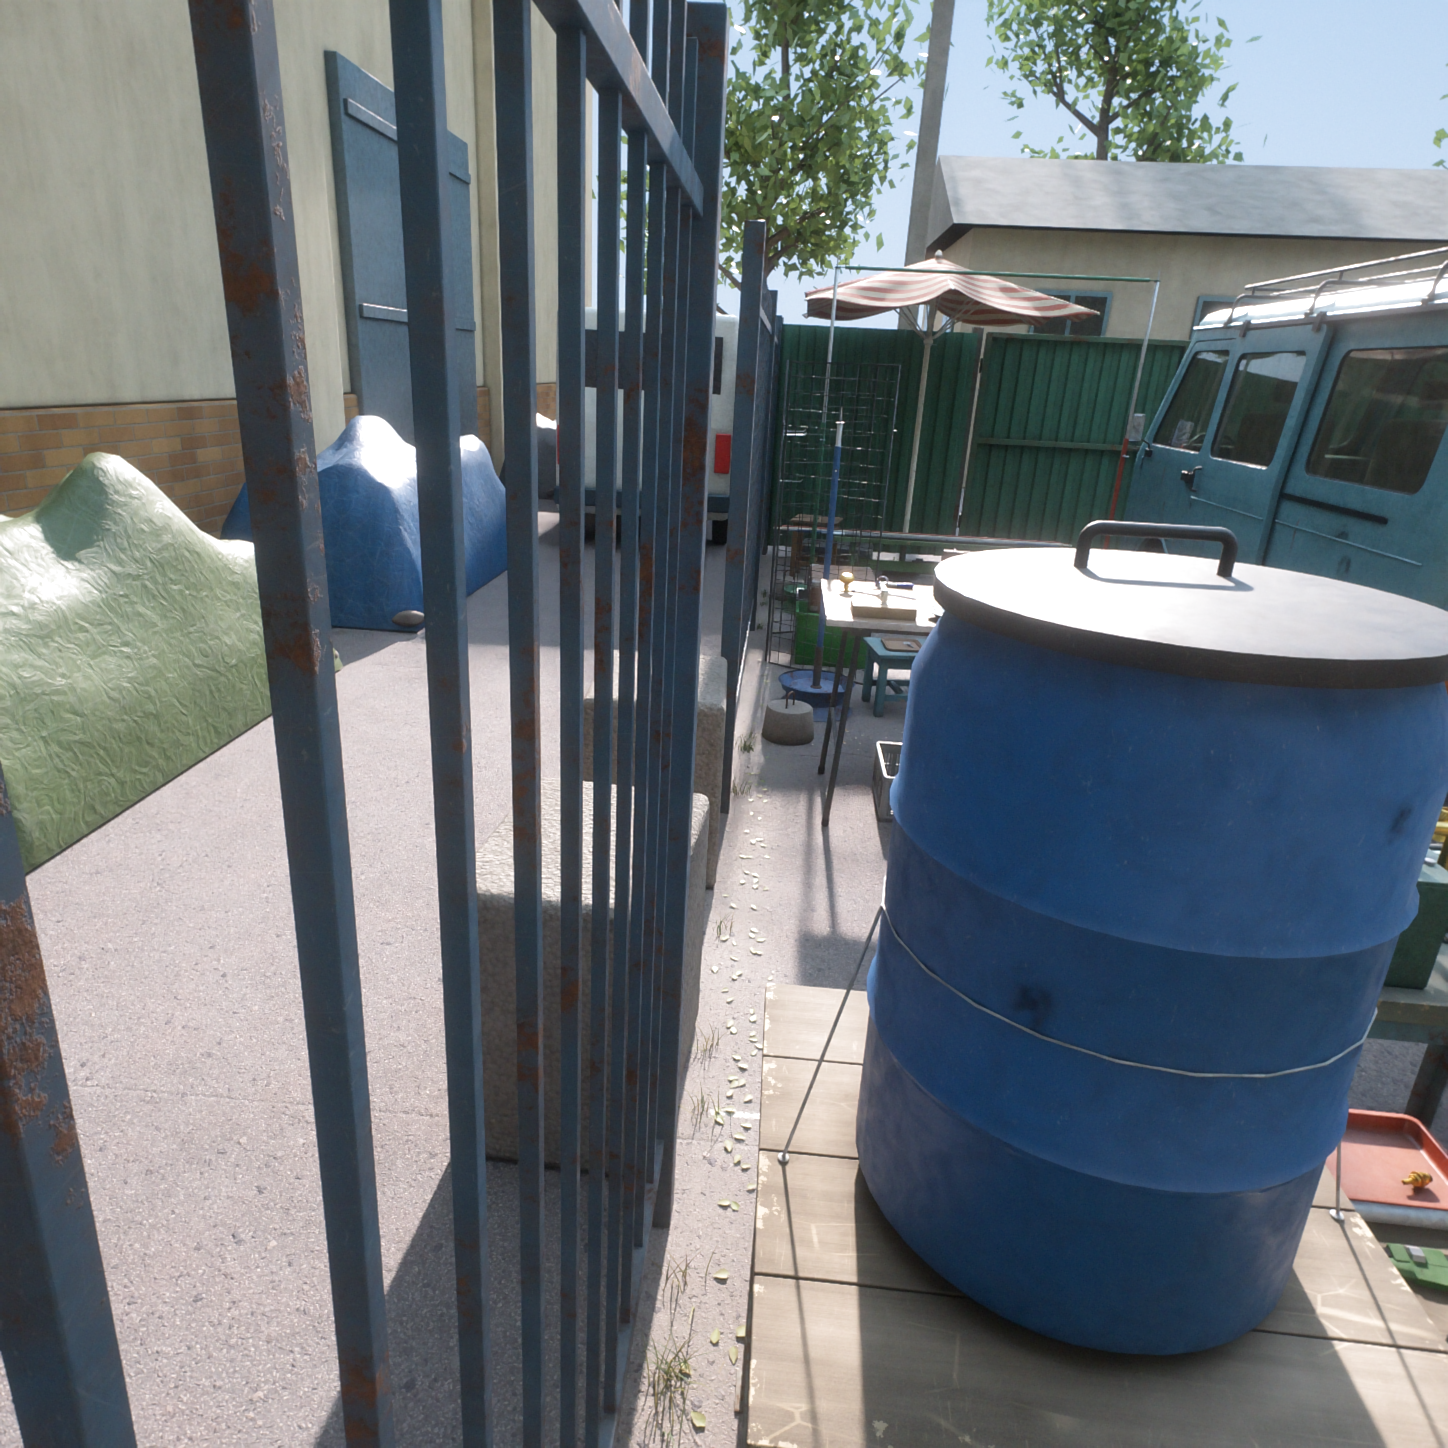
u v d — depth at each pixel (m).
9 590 3.032
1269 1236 0.780
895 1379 0.796
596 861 0.860
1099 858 0.675
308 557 0.272
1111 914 0.682
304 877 0.303
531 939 0.598
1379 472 5.322
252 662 3.991
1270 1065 0.706
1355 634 0.660
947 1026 0.796
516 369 0.487
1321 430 4.401
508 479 0.506
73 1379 0.202
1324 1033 0.710
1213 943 0.666
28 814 2.826
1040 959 0.719
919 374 7.764
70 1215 0.196
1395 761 0.644
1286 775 0.629
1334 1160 1.676
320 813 0.295
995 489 8.073
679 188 1.015
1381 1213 1.215
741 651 4.305
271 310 0.248
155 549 3.603
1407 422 5.211
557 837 1.917
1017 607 0.696
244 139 0.235
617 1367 1.325
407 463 5.982
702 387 1.287
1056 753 0.674
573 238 0.580
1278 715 0.631
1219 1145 0.726
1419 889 1.174
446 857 0.440
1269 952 0.665
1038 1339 0.836
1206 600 0.744
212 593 3.866
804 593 5.687
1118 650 0.641
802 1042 1.183
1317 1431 0.779
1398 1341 0.857
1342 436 7.758
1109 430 7.843
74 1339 0.201
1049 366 7.734
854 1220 0.940
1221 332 5.530
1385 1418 0.793
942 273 5.687
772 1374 0.794
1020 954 0.728
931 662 0.797
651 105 0.770
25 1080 0.181
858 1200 0.963
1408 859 0.685
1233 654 0.614
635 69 0.690
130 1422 0.222
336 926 0.309
